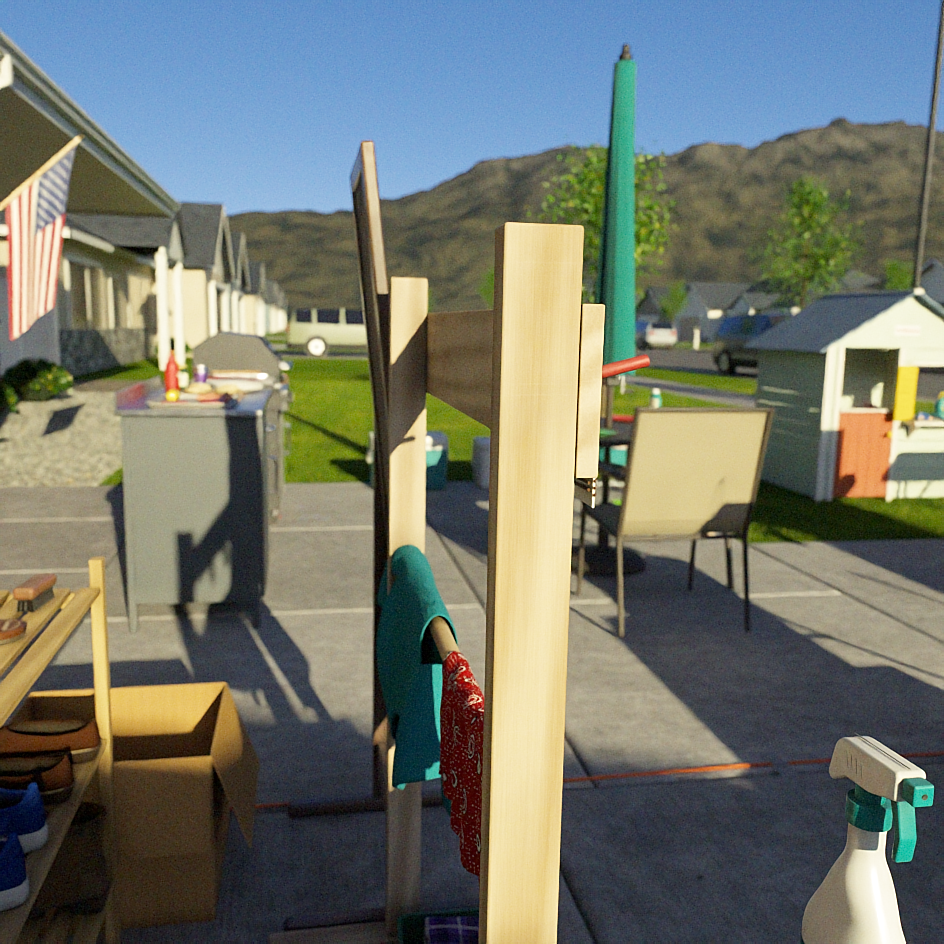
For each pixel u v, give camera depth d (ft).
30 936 5.209
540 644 2.488
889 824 2.267
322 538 17.057
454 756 3.338
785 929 6.210
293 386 54.447
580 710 9.651
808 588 14.416
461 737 3.331
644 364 2.807
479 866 2.941
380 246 5.507
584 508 13.287
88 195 39.775
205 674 10.423
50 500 20.062
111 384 54.887
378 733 7.458
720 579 14.824
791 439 22.726
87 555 15.511
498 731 2.507
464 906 6.183
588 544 17.017
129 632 11.764
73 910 5.387
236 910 6.285
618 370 2.794
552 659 2.501
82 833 5.279
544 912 2.625
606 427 15.123
